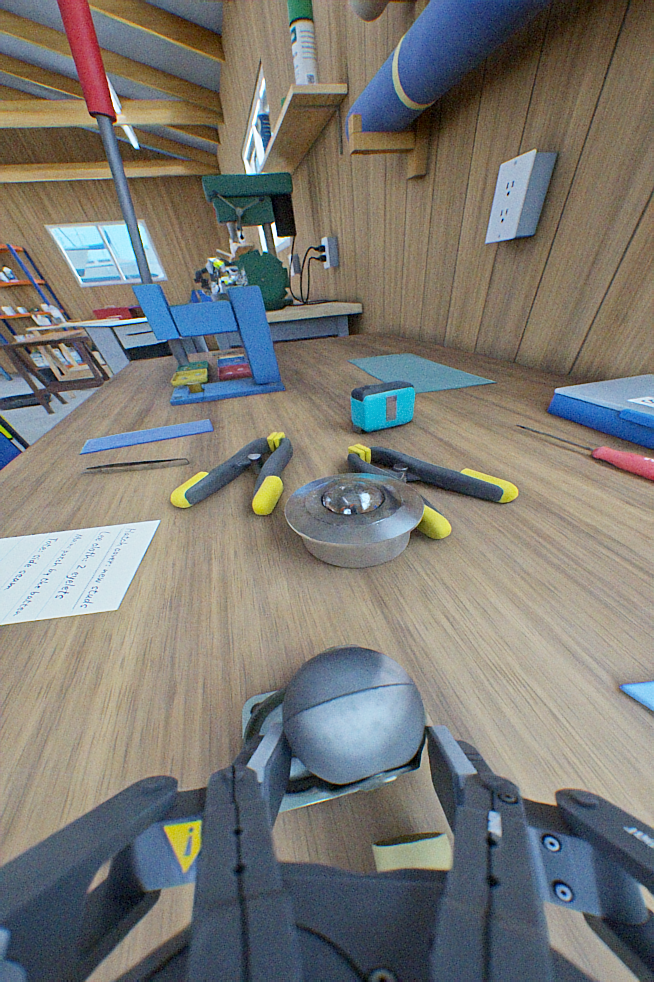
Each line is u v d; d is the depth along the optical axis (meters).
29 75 2.756
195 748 0.141
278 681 0.163
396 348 0.894
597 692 0.148
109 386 0.764
